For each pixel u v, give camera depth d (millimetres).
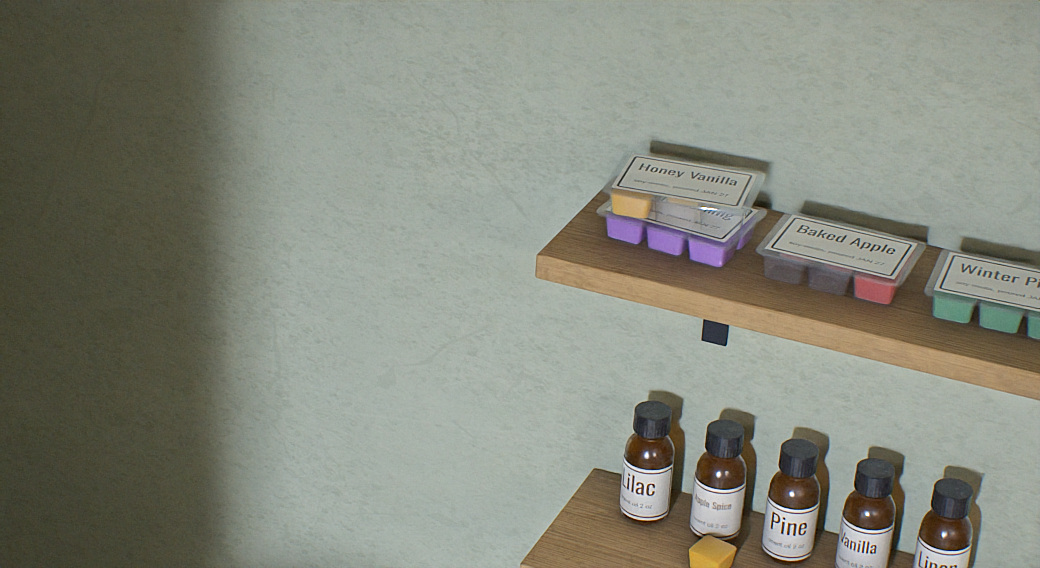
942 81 1388
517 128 1540
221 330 1744
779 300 1357
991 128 1388
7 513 1953
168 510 1862
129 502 1879
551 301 1595
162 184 1702
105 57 1670
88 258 1771
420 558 1763
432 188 1595
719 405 1573
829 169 1451
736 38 1436
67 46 1681
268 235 1680
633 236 1414
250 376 1753
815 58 1419
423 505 1736
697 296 1362
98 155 1717
